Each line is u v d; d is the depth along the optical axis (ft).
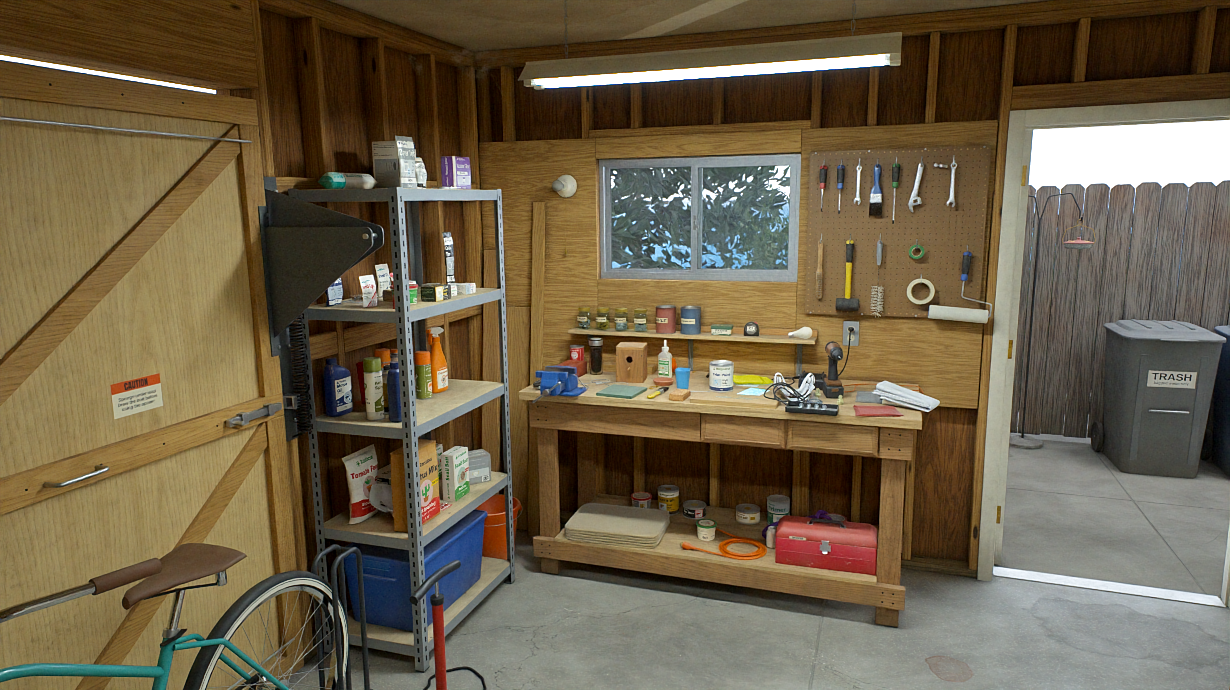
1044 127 11.269
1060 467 17.294
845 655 10.322
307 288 9.084
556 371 11.398
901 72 11.796
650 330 13.315
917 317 12.003
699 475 13.875
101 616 7.609
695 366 13.262
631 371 12.443
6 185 6.642
